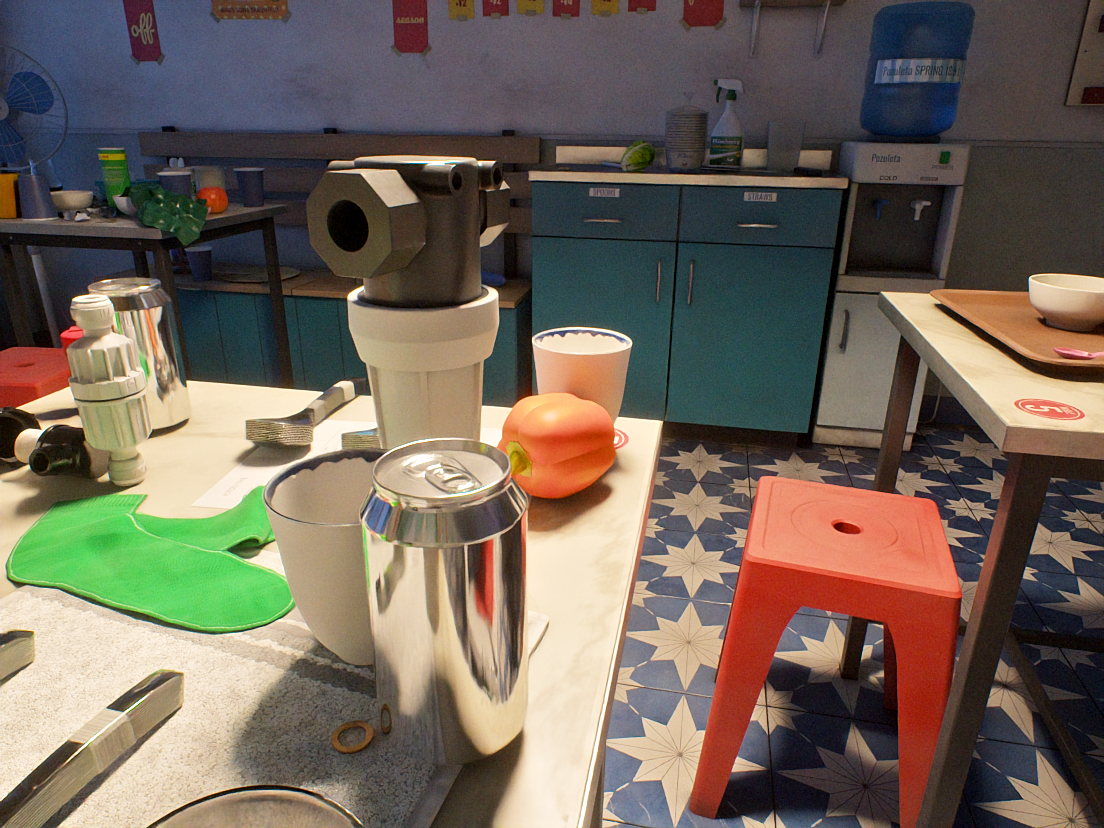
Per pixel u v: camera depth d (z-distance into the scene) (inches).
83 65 112.70
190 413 26.14
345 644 13.63
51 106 106.57
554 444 19.48
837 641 60.36
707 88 96.25
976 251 96.41
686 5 93.35
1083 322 38.27
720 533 76.15
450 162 14.43
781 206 83.73
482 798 11.79
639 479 22.42
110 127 115.40
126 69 111.52
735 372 91.57
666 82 97.00
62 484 21.75
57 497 21.00
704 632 61.28
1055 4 85.63
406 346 15.05
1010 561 29.96
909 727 39.23
